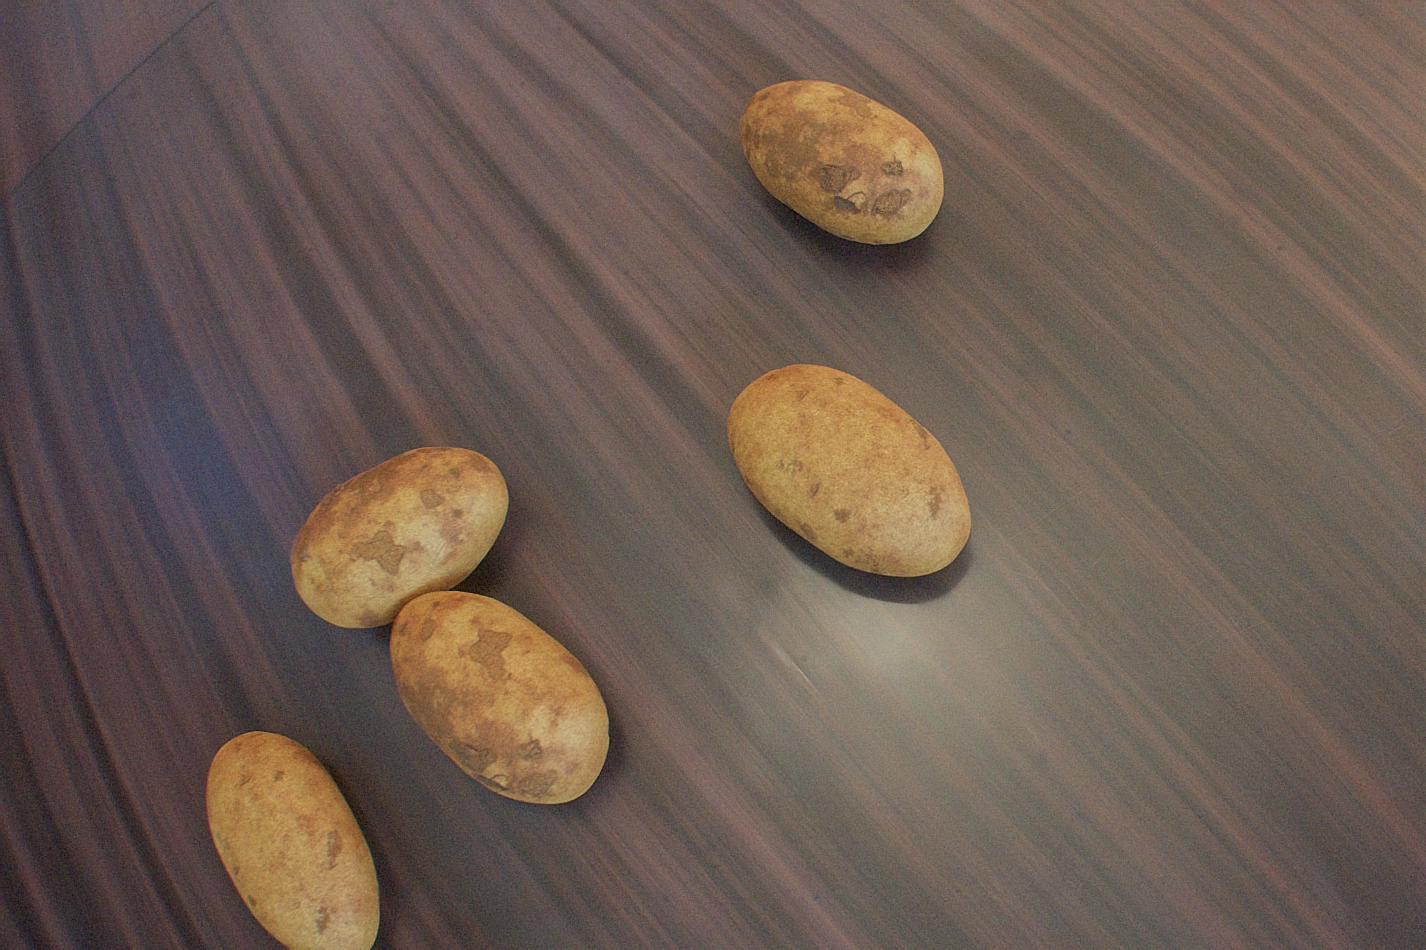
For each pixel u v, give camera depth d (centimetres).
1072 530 47.5
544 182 54.2
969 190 53.2
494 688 39.7
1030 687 45.4
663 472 48.8
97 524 48.7
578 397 50.1
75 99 60.1
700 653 46.1
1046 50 56.2
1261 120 54.6
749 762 44.6
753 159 49.8
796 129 47.9
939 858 43.2
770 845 43.4
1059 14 57.2
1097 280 51.4
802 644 46.1
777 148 48.5
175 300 53.1
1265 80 55.5
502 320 51.6
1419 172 53.6
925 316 51.0
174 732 45.0
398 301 52.2
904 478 42.5
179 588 47.4
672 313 51.4
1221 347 50.2
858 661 45.9
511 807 44.0
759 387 44.3
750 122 49.6
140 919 41.8
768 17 57.5
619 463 48.9
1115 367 50.0
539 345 51.0
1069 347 50.3
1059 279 51.5
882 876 43.0
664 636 46.3
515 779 39.7
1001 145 54.1
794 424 42.8
